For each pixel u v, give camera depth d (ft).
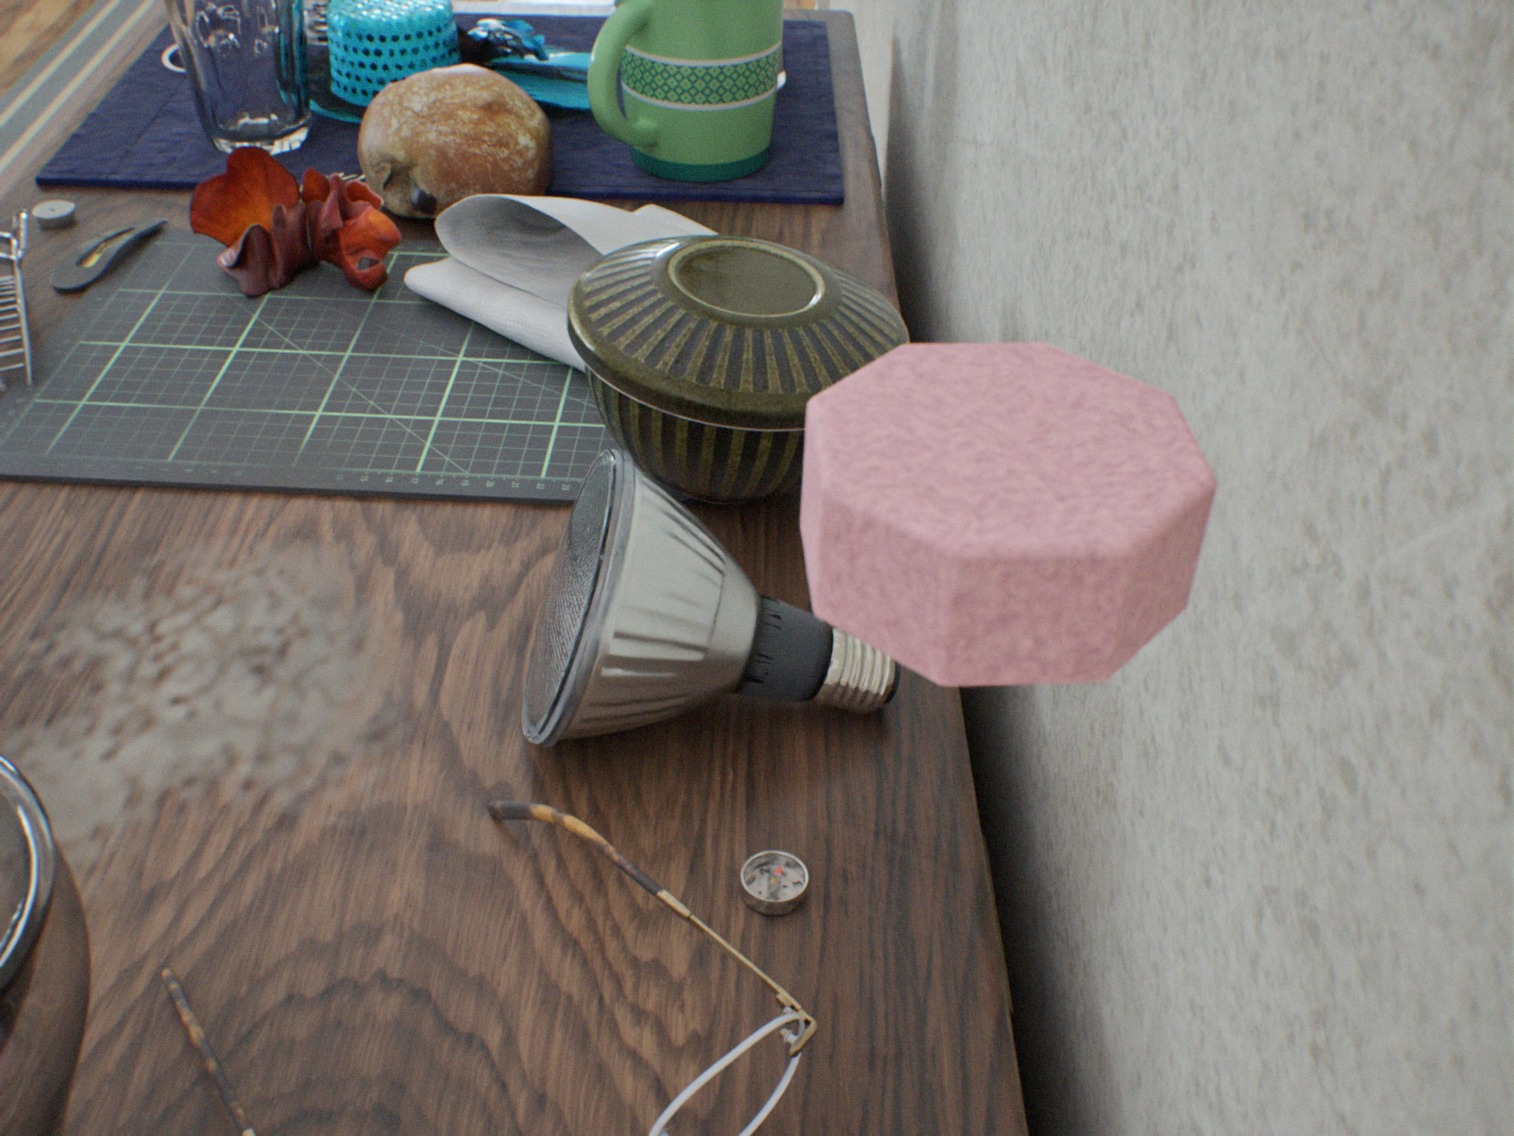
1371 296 0.883
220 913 1.498
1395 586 0.844
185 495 2.031
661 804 1.623
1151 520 0.623
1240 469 1.103
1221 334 1.151
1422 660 0.810
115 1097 1.340
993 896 1.630
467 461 2.090
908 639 0.647
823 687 1.674
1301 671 0.980
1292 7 1.017
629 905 1.518
